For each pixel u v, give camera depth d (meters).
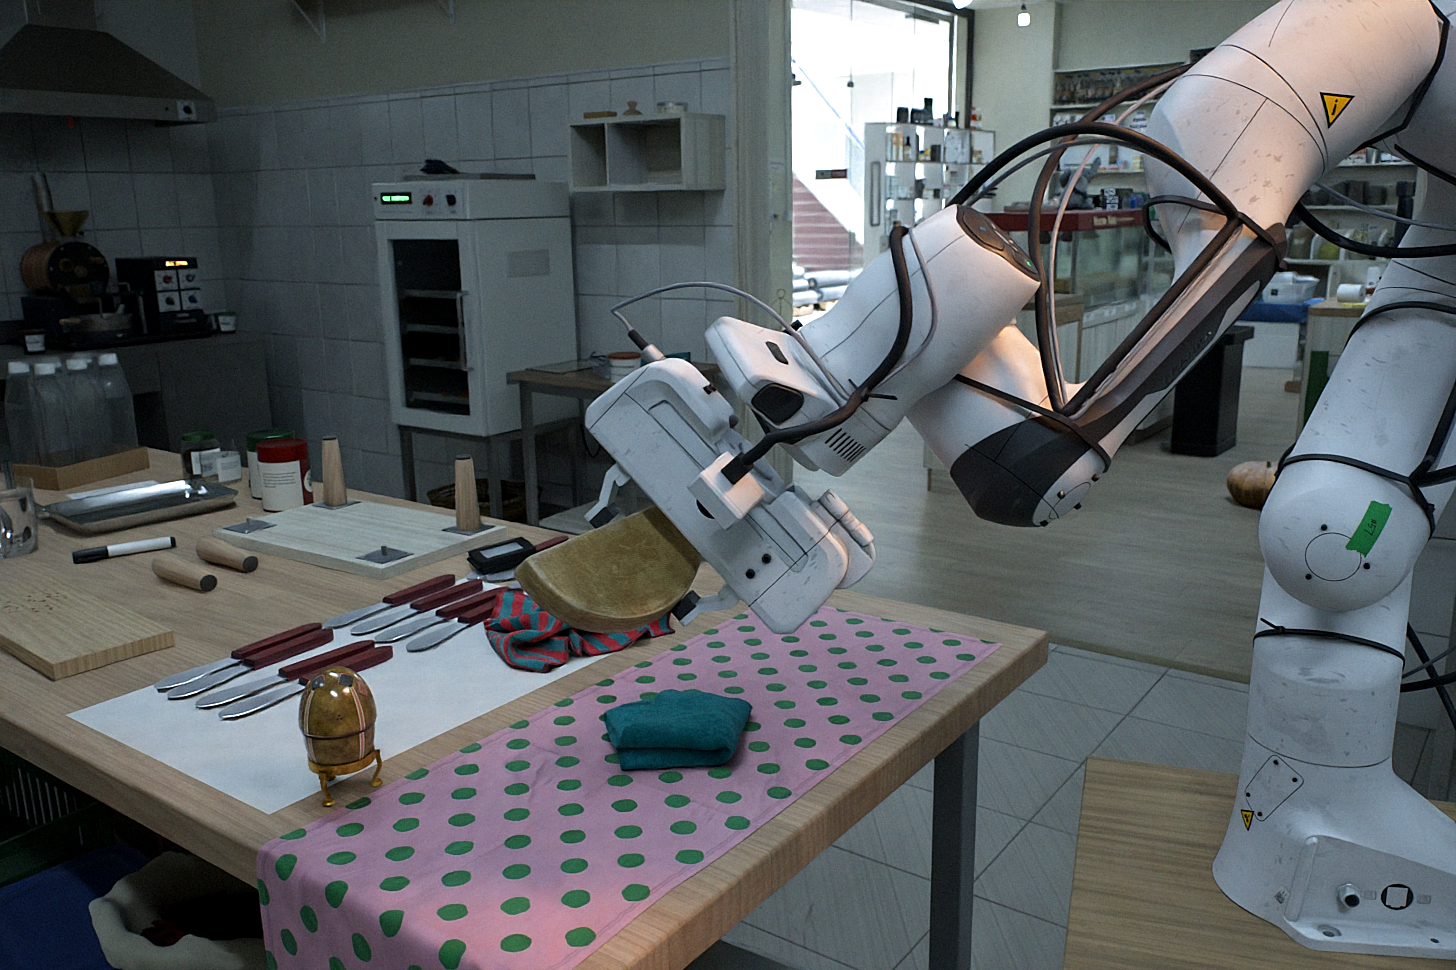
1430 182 0.837
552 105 4.342
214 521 1.895
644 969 0.792
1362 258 10.264
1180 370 0.748
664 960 0.810
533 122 4.414
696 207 4.051
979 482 0.748
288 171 5.349
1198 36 11.014
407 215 4.096
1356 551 0.825
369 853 0.914
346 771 0.985
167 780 1.038
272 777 1.039
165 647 1.350
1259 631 0.984
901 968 2.119
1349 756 0.931
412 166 4.855
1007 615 3.892
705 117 3.822
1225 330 0.764
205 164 5.679
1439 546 2.926
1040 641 1.337
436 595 1.479
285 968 0.924
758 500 0.705
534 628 1.334
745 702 1.140
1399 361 0.852
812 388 0.705
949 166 11.869
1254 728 0.982
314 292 5.416
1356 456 0.852
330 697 0.970
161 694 1.221
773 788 1.004
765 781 1.017
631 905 0.841
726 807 0.974
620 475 0.780
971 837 1.403
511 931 0.813
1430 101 0.761
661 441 0.763
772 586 0.768
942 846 1.399
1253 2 10.689
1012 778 2.804
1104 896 1.010
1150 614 3.880
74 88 4.698
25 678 1.270
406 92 4.787
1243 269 0.726
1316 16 0.727
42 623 1.383
